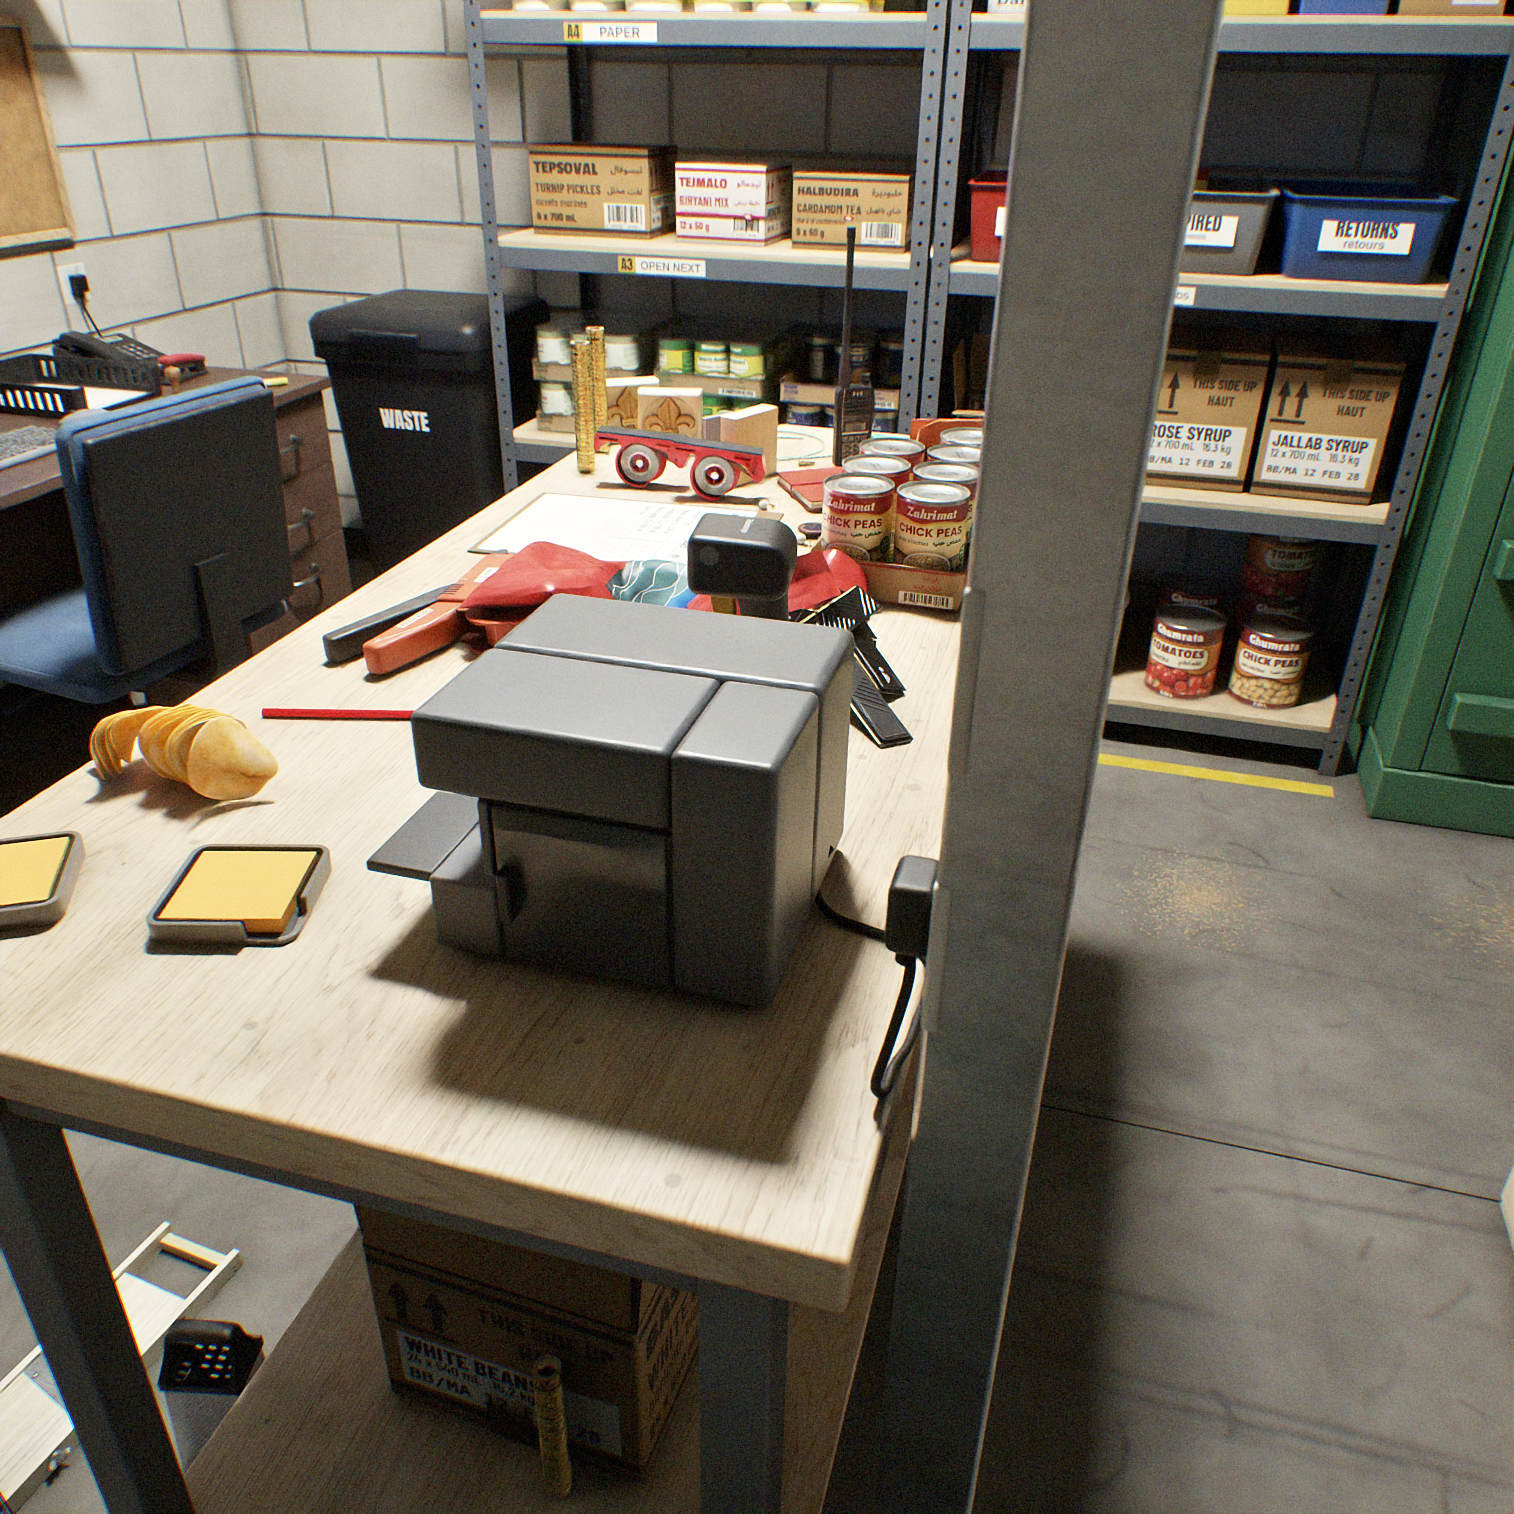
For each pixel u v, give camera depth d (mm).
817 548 1336
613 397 1802
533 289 3400
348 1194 765
